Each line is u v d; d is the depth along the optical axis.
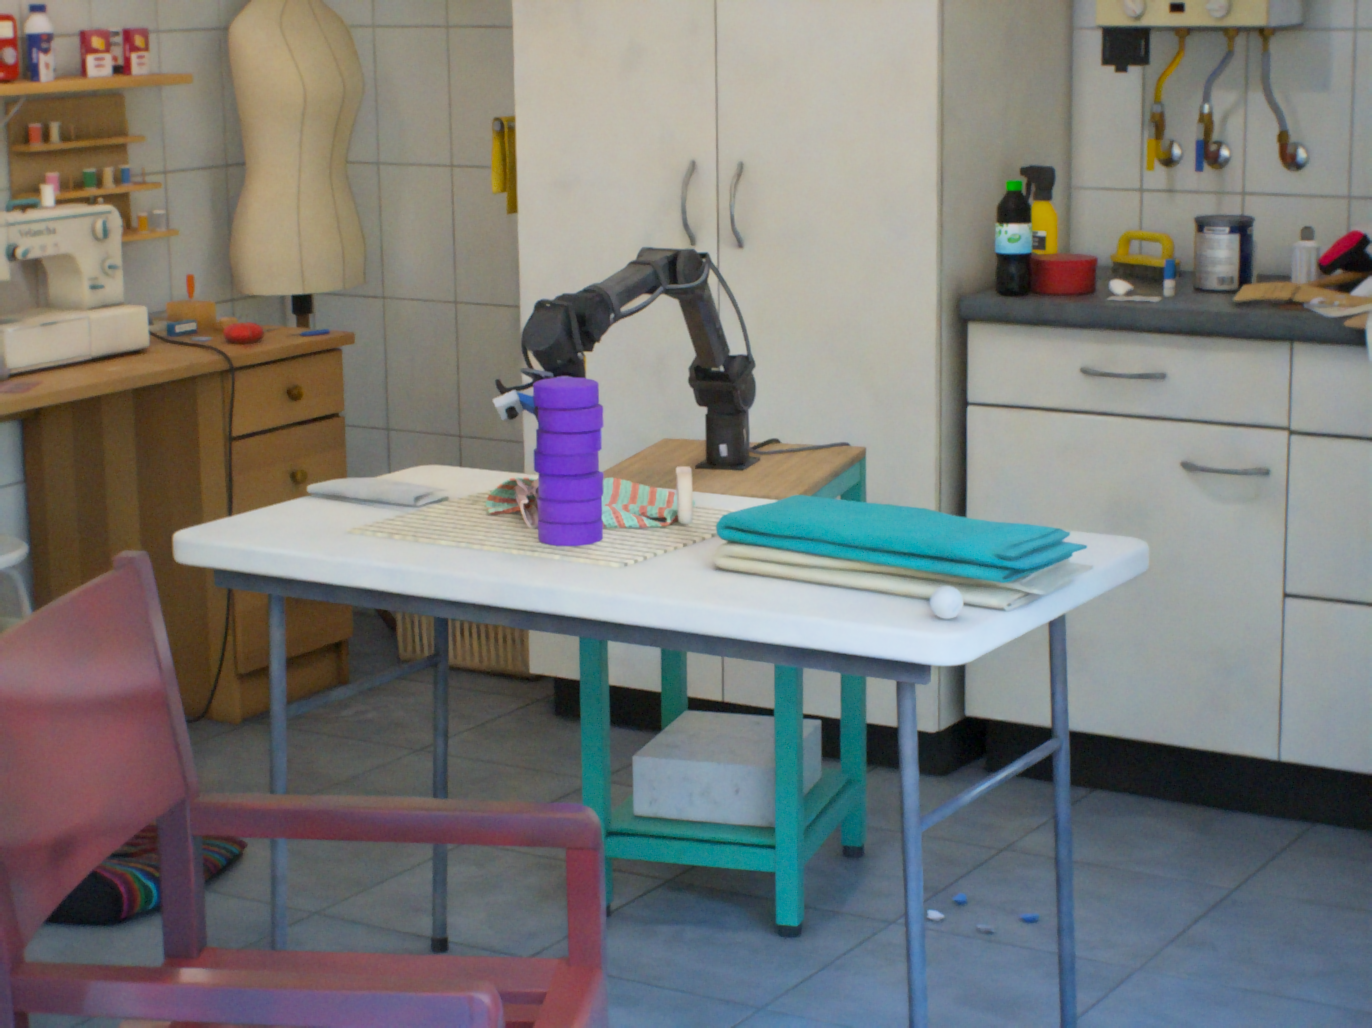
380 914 4.417
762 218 5.028
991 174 5.017
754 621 3.266
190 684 5.567
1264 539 4.698
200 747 5.367
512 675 5.844
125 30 5.699
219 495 5.436
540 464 3.611
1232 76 5.120
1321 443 4.615
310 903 4.474
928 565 3.295
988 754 5.131
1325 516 4.634
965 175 4.925
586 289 3.954
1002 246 4.858
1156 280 5.085
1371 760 4.669
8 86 5.316
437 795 4.191
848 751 4.627
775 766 4.237
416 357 6.229
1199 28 5.138
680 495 3.685
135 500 5.556
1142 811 4.892
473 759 5.267
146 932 4.350
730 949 4.242
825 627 3.217
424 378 6.228
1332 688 4.682
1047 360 4.849
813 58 4.916
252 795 2.906
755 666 5.210
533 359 5.351
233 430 5.400
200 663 5.543
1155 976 4.108
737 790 4.350
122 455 5.552
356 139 6.207
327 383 5.636
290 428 5.553
